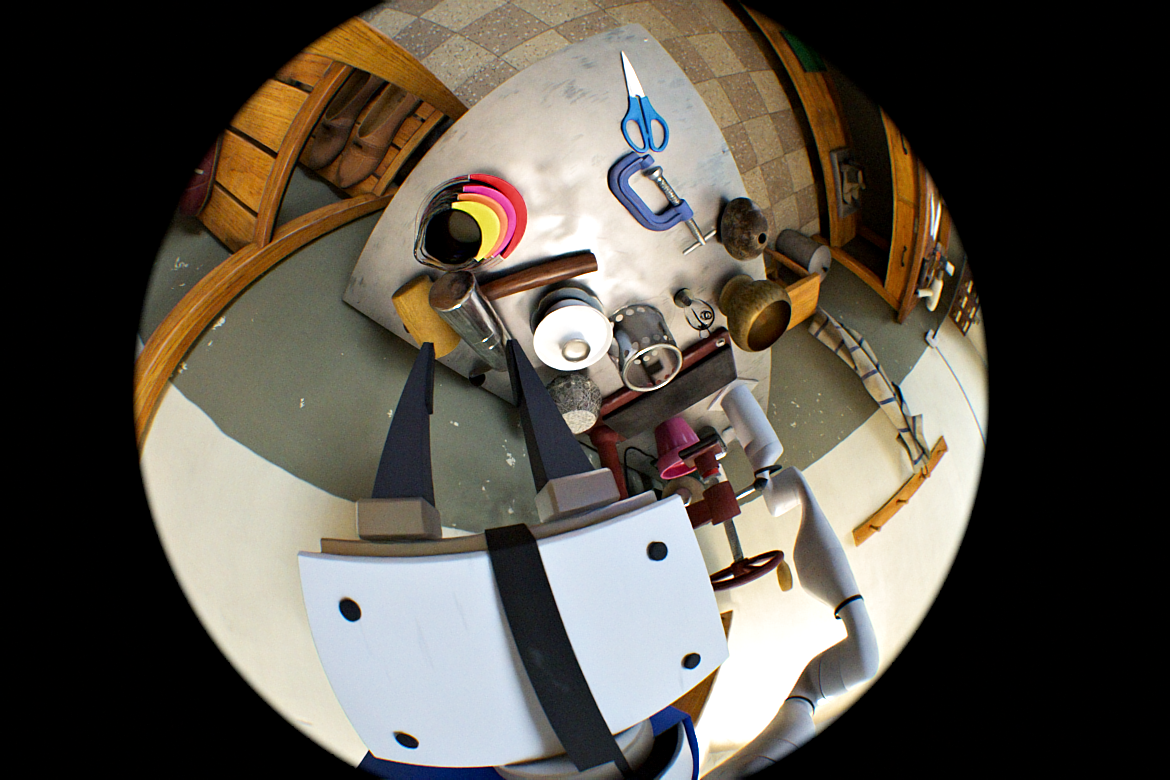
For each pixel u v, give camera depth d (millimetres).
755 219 177
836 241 638
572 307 273
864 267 494
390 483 57
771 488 368
